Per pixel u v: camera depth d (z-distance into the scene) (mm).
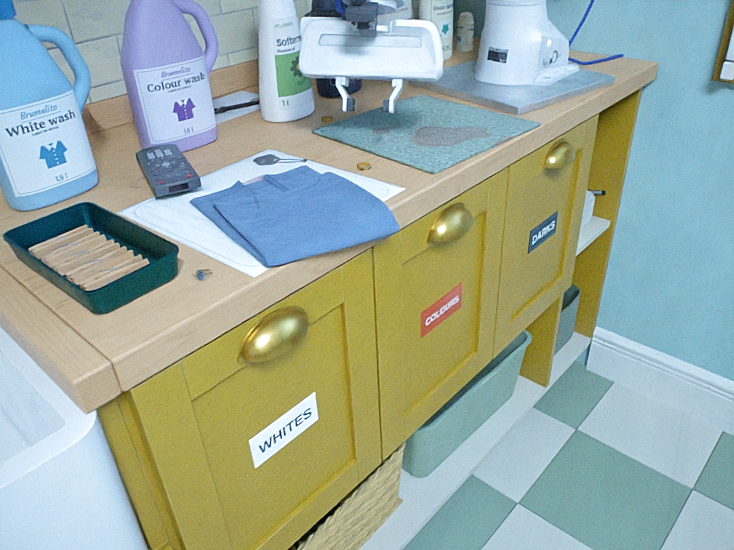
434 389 1052
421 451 1289
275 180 834
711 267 1443
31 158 770
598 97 1137
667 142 1389
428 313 951
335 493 913
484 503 1433
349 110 854
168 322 578
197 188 839
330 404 835
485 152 910
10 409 771
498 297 1116
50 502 510
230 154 947
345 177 850
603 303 1694
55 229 717
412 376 986
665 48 1306
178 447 635
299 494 854
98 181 865
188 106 934
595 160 1507
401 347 911
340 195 775
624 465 1508
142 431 599
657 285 1559
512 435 1608
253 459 747
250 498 772
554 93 1098
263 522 811
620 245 1582
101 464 542
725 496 1417
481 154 904
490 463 1533
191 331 588
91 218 742
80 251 688
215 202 788
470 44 1463
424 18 1332
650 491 1440
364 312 807
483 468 1520
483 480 1490
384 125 1021
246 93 1235
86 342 557
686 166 1383
